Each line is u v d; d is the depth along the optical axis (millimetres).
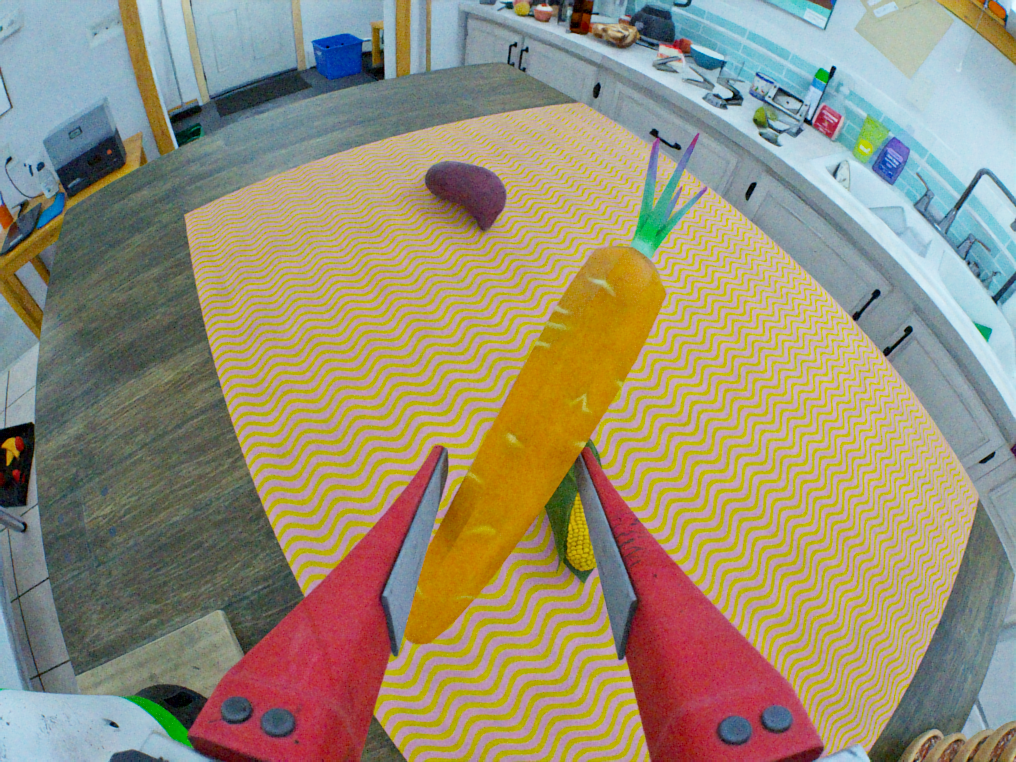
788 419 534
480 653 363
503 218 681
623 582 74
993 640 337
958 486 501
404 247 624
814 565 426
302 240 618
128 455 412
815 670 356
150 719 194
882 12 668
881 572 420
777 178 955
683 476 477
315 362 507
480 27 1513
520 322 569
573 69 1295
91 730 126
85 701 151
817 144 1039
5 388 1222
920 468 514
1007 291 757
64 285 538
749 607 399
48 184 849
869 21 736
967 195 736
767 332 617
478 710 333
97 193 690
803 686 346
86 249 589
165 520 383
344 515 418
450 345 539
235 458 434
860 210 808
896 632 373
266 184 695
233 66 2627
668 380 545
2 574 699
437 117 869
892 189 968
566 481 402
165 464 416
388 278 589
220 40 2359
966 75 549
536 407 119
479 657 361
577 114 944
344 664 52
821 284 982
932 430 560
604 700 345
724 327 609
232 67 2629
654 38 1285
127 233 614
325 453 450
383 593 69
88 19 616
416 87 966
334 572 73
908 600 396
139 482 398
